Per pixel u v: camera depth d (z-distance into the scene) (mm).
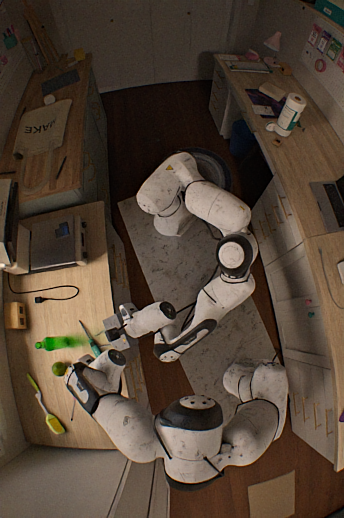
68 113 1151
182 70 2368
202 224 1073
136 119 2303
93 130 1538
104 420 401
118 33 1745
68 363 890
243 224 632
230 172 2063
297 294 1273
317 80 1294
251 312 947
